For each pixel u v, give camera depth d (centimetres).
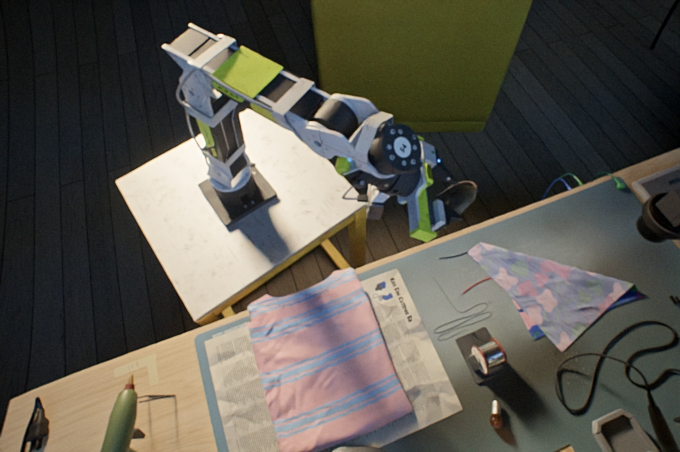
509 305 86.2
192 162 106.4
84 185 196.1
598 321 84.4
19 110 220.1
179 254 93.7
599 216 96.7
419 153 53.0
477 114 199.7
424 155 64.5
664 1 267.4
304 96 56.7
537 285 88.1
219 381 78.7
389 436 74.1
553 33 251.6
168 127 213.8
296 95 55.9
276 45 245.2
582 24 256.5
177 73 233.7
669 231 73.3
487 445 73.4
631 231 94.7
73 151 206.4
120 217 187.5
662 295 87.1
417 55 170.6
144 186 102.7
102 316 164.8
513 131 212.5
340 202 100.5
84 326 162.7
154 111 219.4
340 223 99.0
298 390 77.2
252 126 112.4
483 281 88.8
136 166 201.6
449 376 79.3
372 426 73.8
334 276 89.5
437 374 79.4
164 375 79.4
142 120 216.3
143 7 265.0
